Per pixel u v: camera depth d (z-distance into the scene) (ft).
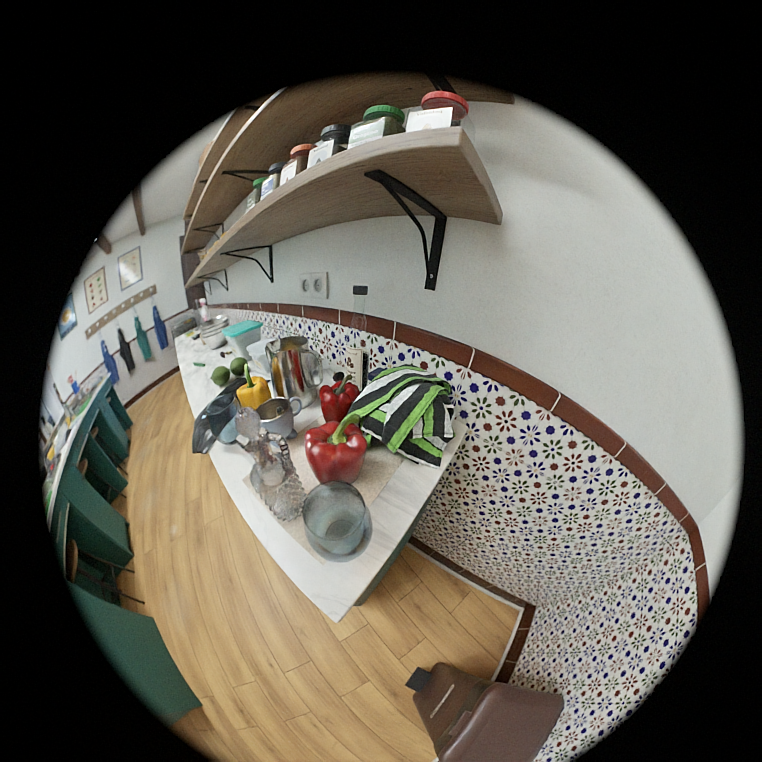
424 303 1.247
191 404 1.416
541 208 0.439
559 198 0.323
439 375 1.494
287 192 0.428
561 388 0.991
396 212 0.828
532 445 1.305
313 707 1.314
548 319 0.834
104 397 2.074
